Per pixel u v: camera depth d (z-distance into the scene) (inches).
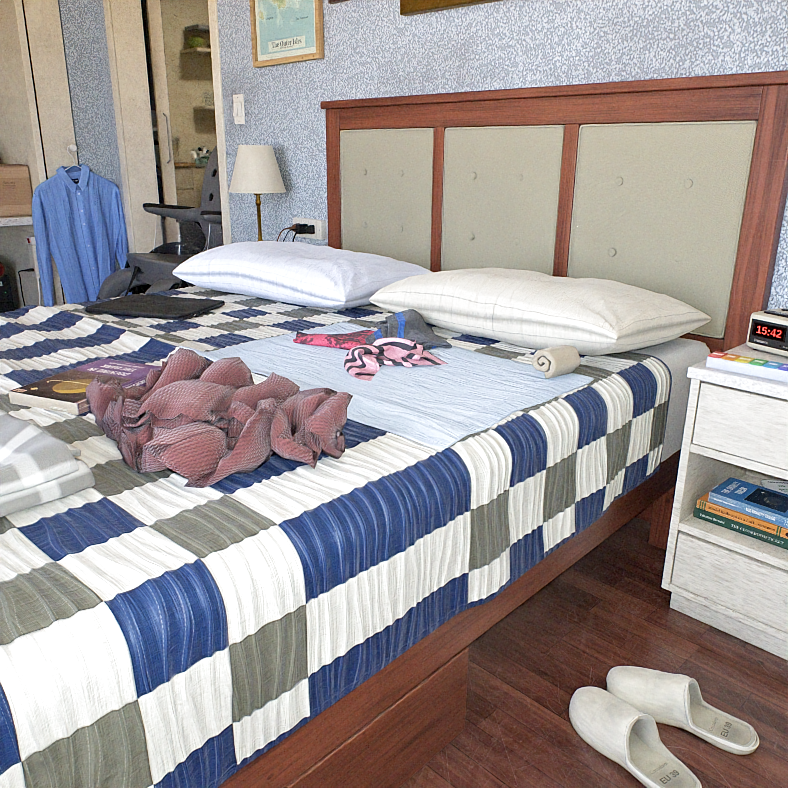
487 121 82.92
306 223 111.26
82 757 26.41
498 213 84.46
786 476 54.25
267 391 42.16
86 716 25.97
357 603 36.02
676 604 64.78
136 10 145.71
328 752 39.26
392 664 41.45
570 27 74.93
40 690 24.64
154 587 28.36
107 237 156.84
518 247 83.34
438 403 49.10
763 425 54.65
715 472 64.94
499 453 43.64
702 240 68.12
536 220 80.80
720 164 65.72
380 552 36.55
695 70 67.03
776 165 62.45
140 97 150.27
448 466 40.65
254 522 33.16
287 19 105.16
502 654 59.00
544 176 78.93
